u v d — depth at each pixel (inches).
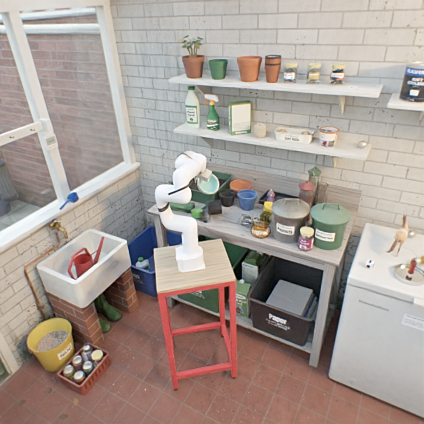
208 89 89.19
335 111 77.71
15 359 90.40
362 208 85.19
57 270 93.62
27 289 88.95
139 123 107.47
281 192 92.50
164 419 79.01
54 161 88.51
